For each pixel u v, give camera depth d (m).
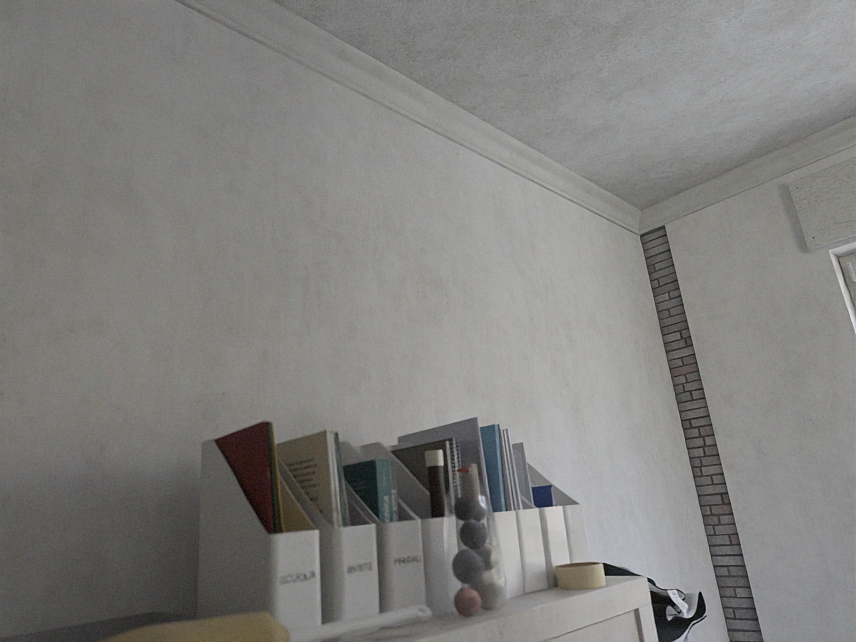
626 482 2.150
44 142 1.096
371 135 1.734
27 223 1.037
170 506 1.064
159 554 1.030
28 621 0.882
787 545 2.230
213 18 1.447
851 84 2.050
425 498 1.070
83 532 0.962
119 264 1.126
